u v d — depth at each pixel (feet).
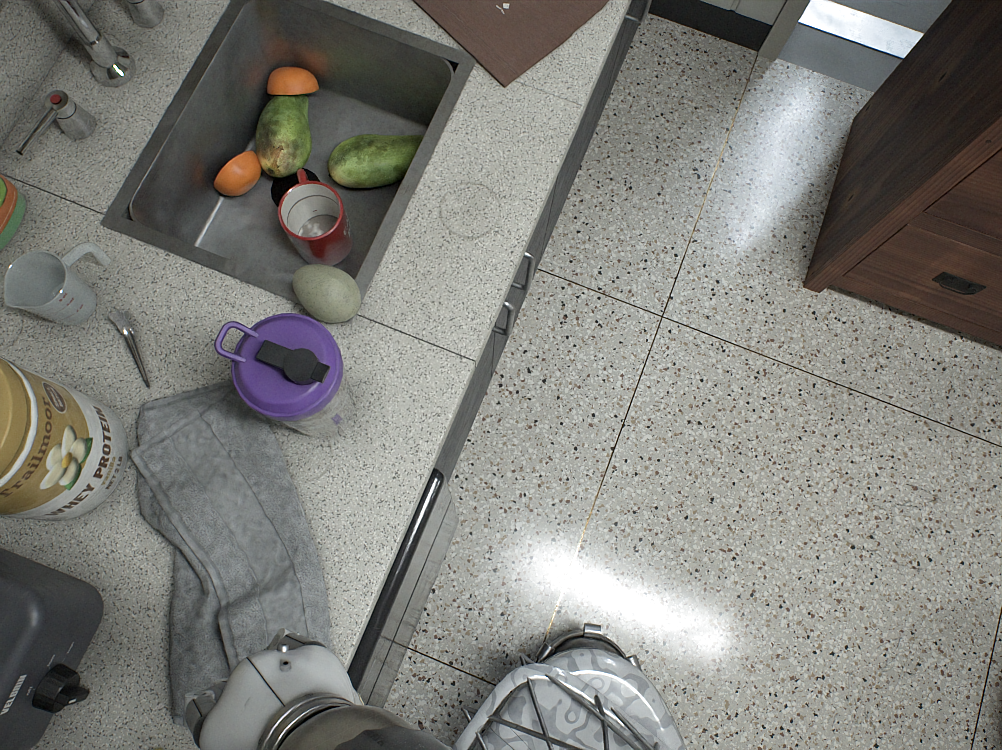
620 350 5.956
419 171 2.995
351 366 2.795
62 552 2.605
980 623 5.507
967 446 5.833
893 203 4.833
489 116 3.070
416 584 3.629
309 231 3.473
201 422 2.686
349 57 3.371
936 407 5.905
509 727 4.468
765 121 6.500
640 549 5.578
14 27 2.827
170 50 3.109
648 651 5.402
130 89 3.059
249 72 3.382
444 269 2.900
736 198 6.311
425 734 1.051
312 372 2.097
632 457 5.747
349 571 2.613
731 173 6.368
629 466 5.729
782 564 5.577
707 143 6.433
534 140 3.048
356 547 2.634
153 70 3.084
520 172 3.010
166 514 2.534
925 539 5.648
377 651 2.908
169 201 3.168
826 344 6.011
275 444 2.667
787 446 5.798
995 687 5.400
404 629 4.035
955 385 5.953
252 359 2.165
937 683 5.397
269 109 3.456
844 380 5.941
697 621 5.461
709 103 6.531
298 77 3.474
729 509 5.667
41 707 2.250
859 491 5.726
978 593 5.560
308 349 2.114
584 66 3.139
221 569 2.521
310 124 3.632
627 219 6.238
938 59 5.010
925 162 4.564
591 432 5.787
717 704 5.325
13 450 2.039
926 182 4.454
